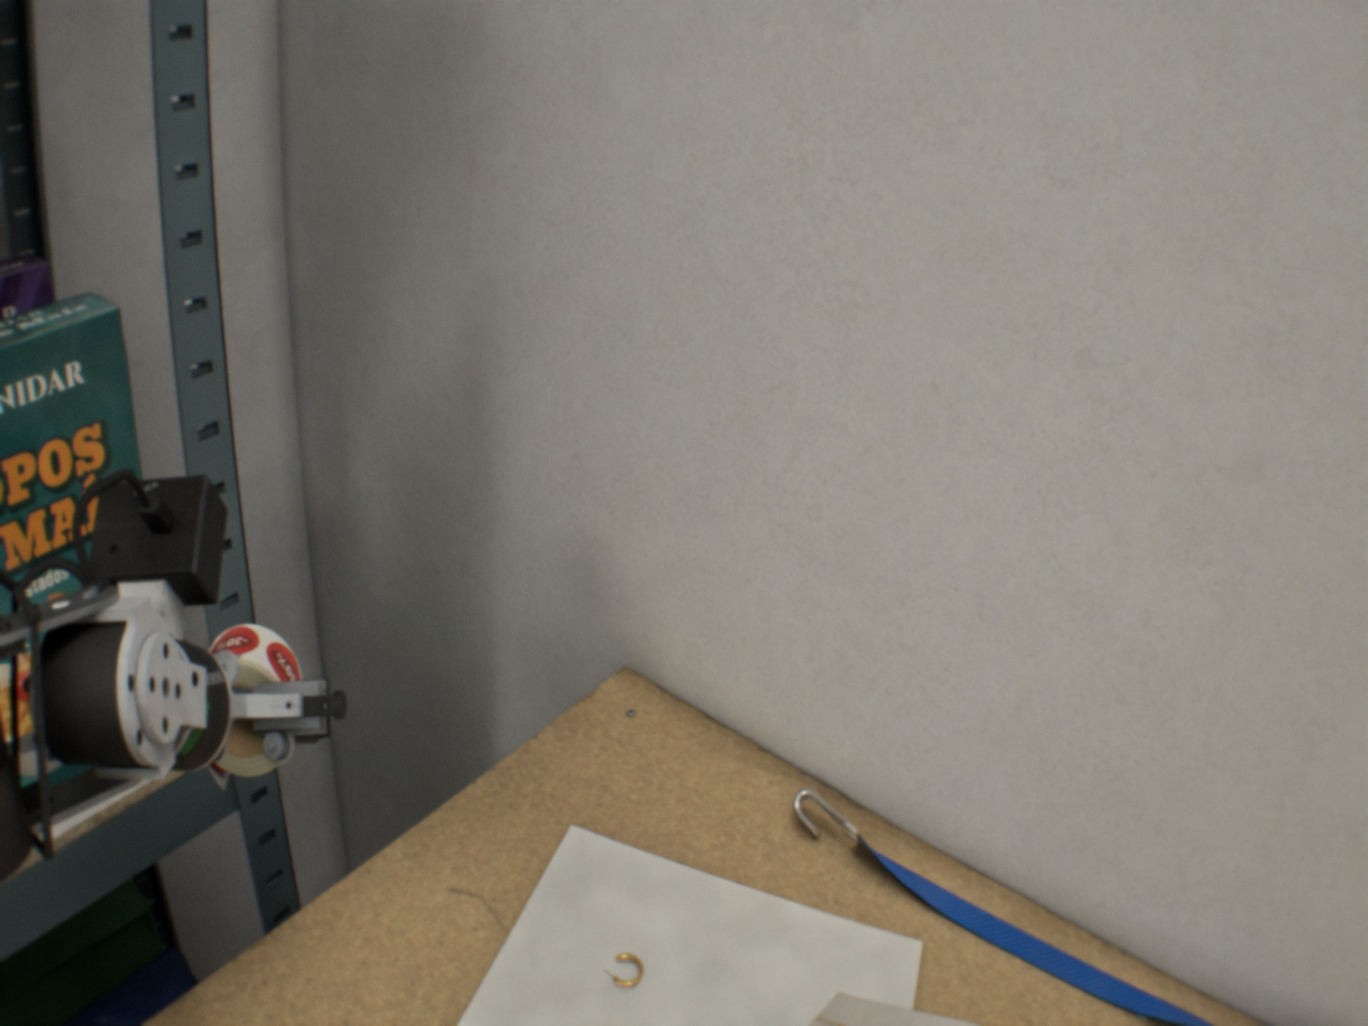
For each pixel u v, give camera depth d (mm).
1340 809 545
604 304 866
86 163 948
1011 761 710
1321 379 503
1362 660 519
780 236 731
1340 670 530
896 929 696
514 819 771
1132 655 627
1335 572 521
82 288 983
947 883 736
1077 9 546
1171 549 592
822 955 671
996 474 665
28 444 551
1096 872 681
